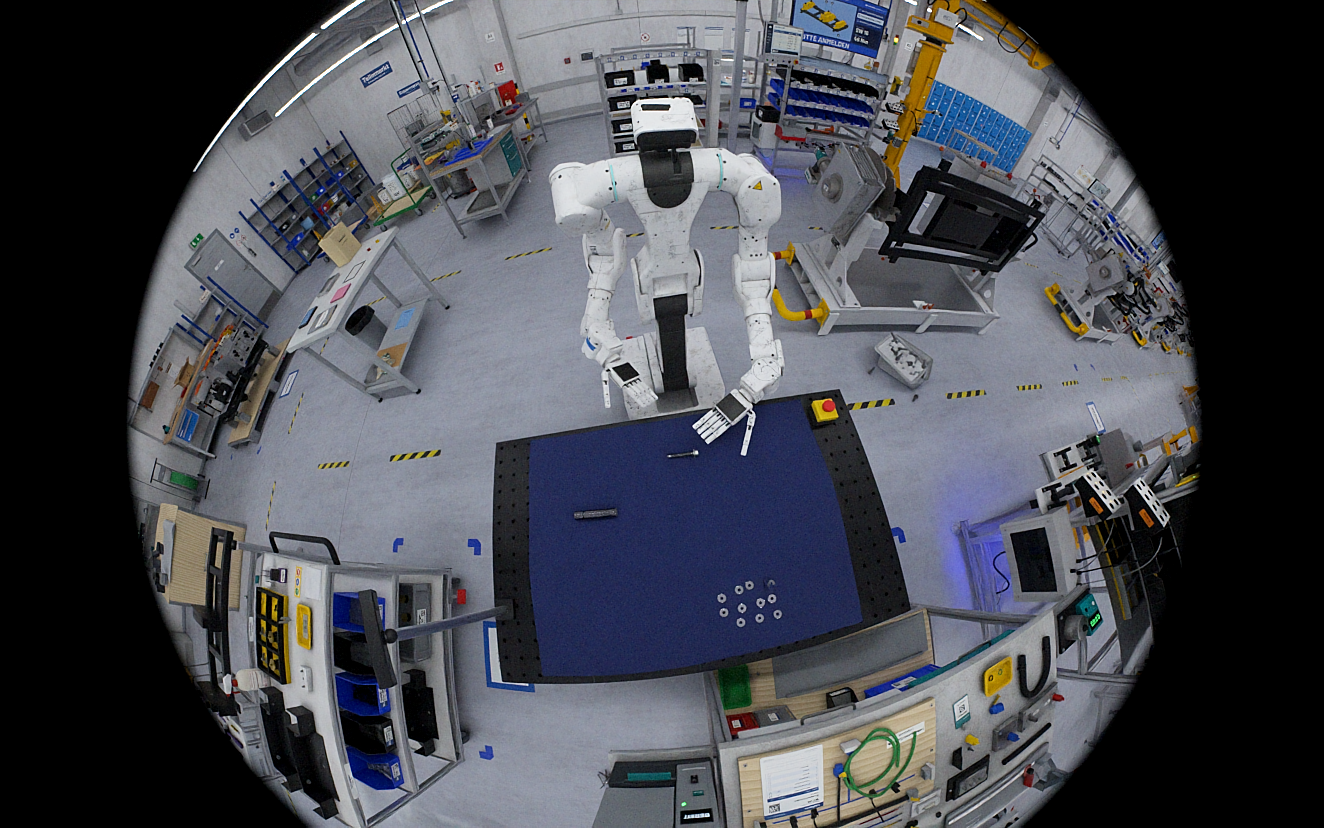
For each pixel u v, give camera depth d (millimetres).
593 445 928
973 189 995
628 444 923
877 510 806
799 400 955
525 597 753
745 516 817
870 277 1927
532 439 951
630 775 498
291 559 672
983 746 361
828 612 693
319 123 2884
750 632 691
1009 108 3154
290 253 3487
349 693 691
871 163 1131
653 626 712
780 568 753
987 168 1044
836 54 3638
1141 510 320
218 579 684
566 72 4119
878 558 740
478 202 2903
